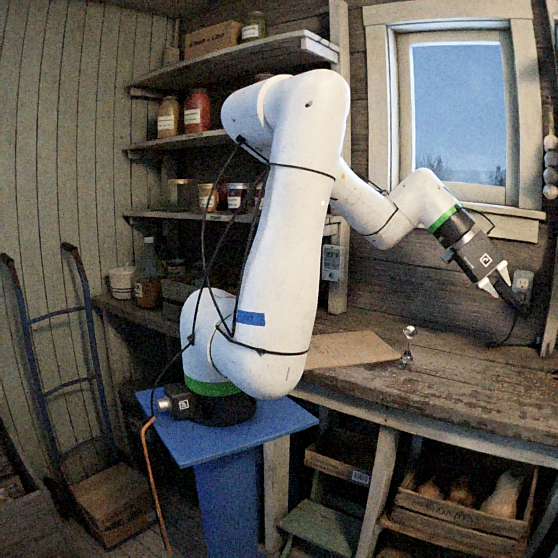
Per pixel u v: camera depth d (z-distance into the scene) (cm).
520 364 95.0
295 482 148.6
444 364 98.4
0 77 109.5
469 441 78.8
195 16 159.6
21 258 133.3
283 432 75.7
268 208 59.1
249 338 59.0
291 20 132.3
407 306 131.2
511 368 93.2
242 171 160.8
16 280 116.7
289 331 58.5
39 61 120.2
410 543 112.6
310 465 127.1
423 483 106.5
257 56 121.6
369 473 114.4
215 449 69.8
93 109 145.3
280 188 57.6
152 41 158.8
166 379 176.5
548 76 87.0
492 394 81.6
